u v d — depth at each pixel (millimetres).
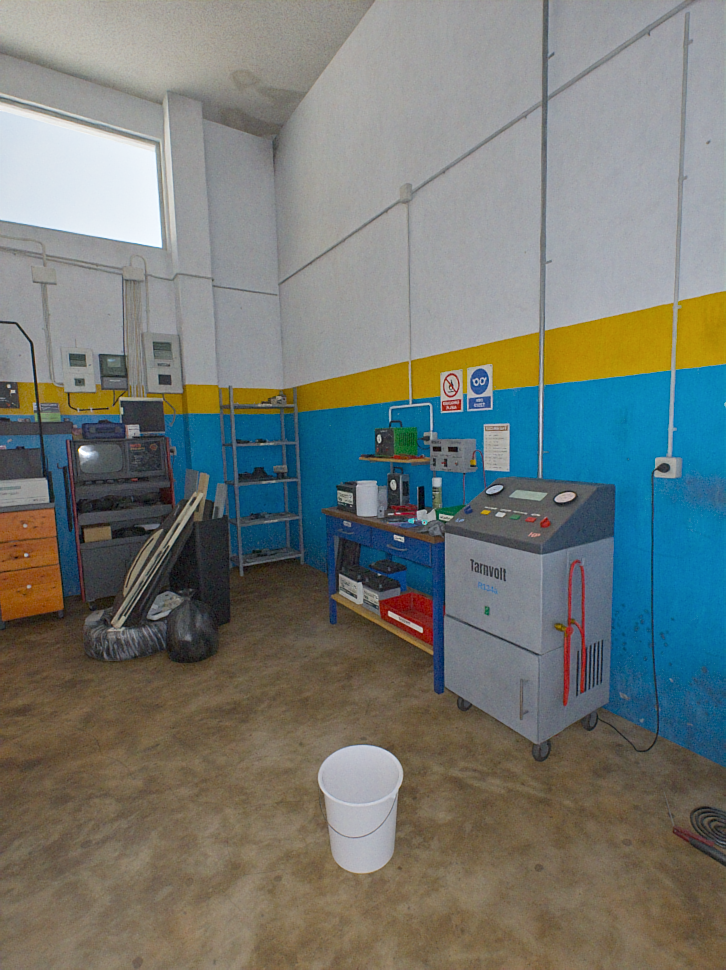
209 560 3362
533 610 1847
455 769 1938
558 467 2427
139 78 3994
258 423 5063
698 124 1797
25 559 3498
